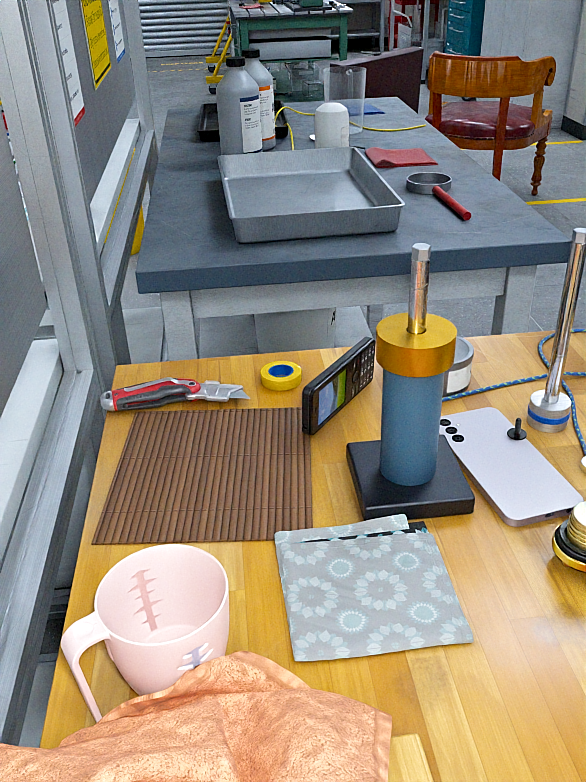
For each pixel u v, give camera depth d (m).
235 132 1.624
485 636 0.542
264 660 0.500
